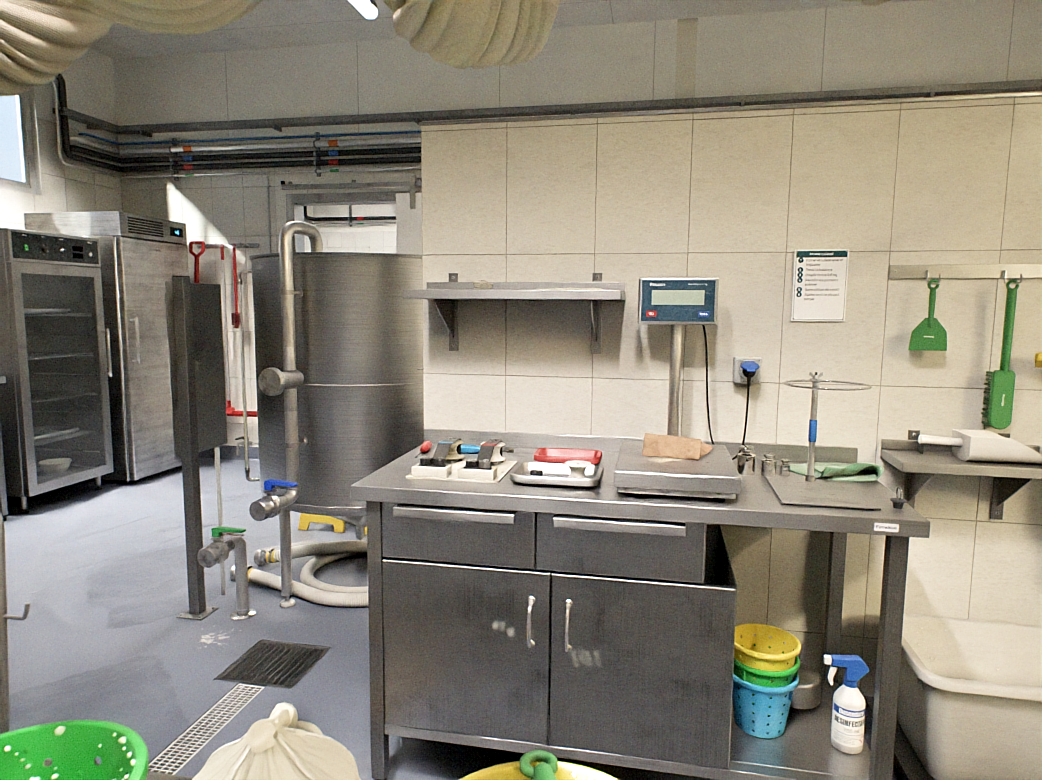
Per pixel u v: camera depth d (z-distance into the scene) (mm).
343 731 2206
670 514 1657
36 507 4600
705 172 2118
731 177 2105
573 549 1746
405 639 1867
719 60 4931
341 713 2302
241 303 3132
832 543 2102
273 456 3015
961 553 2100
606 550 1729
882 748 1652
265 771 562
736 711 1904
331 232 9245
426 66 5345
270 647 2747
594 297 1988
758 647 1979
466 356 2334
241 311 3121
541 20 317
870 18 4716
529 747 1834
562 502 1706
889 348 2073
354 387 2859
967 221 1994
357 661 2638
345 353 2839
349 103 5499
